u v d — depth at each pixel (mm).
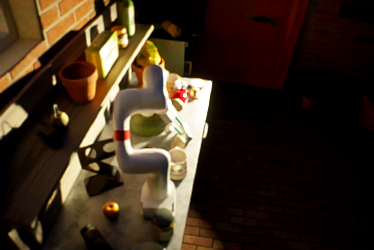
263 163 2422
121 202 1094
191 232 1917
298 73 2977
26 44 903
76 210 1050
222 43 3000
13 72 788
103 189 1124
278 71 3085
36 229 885
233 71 3186
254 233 1932
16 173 763
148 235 1000
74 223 1009
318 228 1971
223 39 2968
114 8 1414
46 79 932
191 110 1535
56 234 969
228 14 2778
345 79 2914
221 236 1906
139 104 884
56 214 1018
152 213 1028
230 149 2520
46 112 965
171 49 1858
